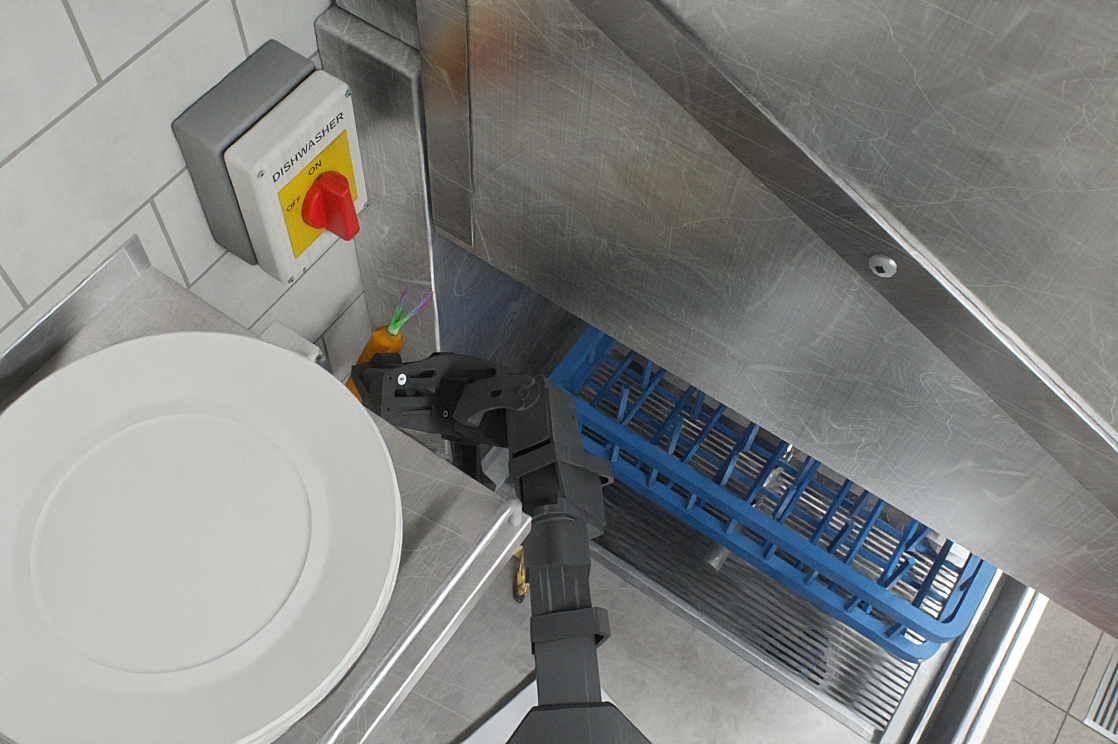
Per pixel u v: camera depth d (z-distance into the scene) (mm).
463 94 727
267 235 741
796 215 626
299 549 634
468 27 676
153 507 643
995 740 2011
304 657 595
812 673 1304
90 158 656
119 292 743
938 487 741
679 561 1515
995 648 1223
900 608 1113
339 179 753
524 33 649
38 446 653
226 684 591
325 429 664
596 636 755
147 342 681
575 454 816
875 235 593
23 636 601
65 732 570
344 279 1020
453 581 615
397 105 783
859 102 539
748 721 1150
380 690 622
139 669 597
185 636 607
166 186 730
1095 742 2017
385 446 652
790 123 577
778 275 675
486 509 678
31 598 613
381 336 959
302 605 616
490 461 1274
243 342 684
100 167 668
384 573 614
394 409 880
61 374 668
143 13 631
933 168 542
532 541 774
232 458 660
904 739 1147
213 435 667
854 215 591
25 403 658
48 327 700
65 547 629
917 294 608
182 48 674
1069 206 512
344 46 768
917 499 767
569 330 1400
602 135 676
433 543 666
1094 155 484
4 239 632
